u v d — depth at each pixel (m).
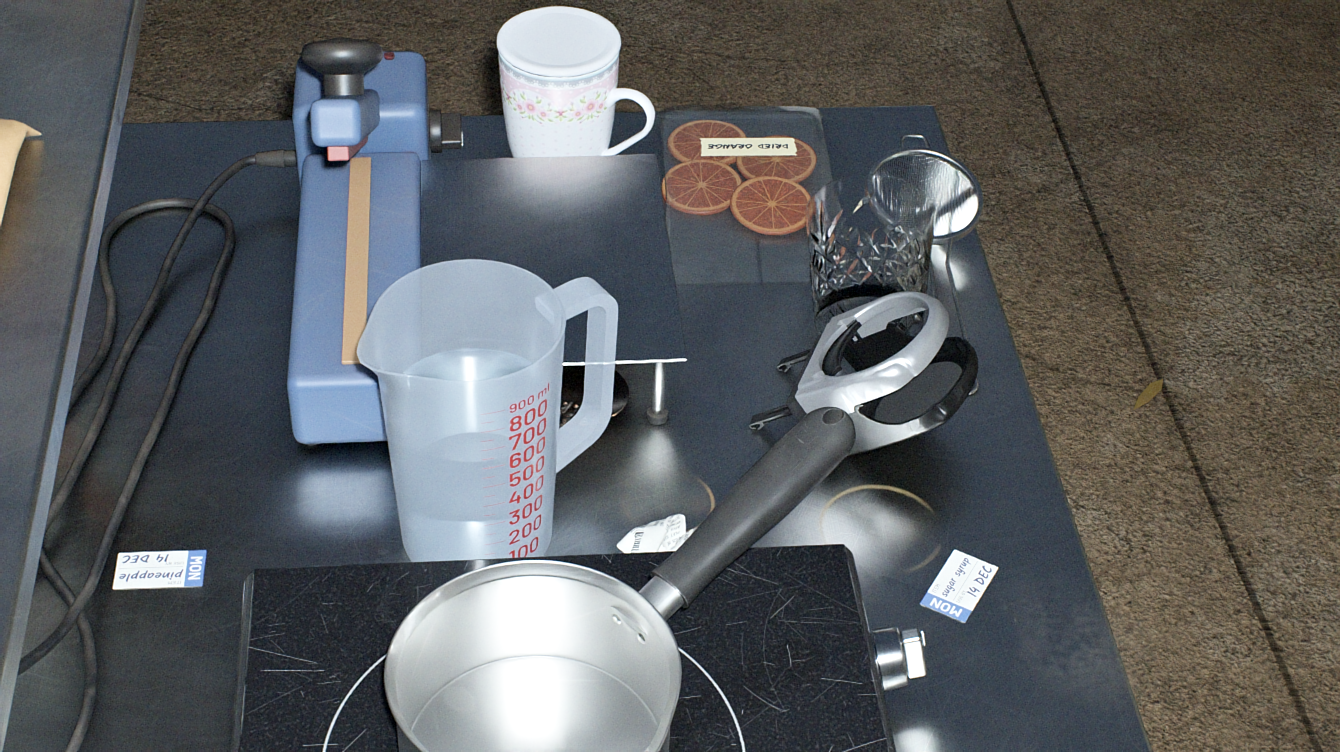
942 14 3.373
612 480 1.229
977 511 1.220
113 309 1.324
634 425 1.267
